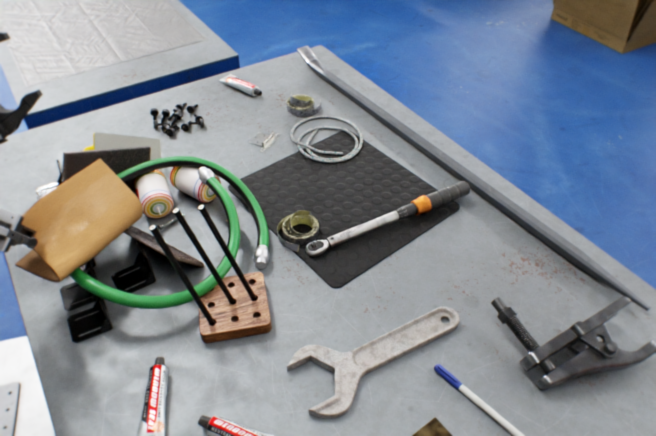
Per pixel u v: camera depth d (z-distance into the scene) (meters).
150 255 0.841
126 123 1.104
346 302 0.777
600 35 3.130
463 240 0.868
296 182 0.967
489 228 0.888
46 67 1.271
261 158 1.021
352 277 0.808
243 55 3.008
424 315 0.748
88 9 1.512
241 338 0.732
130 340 0.728
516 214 0.888
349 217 0.902
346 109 1.146
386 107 1.152
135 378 0.687
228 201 0.837
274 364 0.703
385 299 0.781
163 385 0.661
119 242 0.860
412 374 0.694
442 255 0.844
